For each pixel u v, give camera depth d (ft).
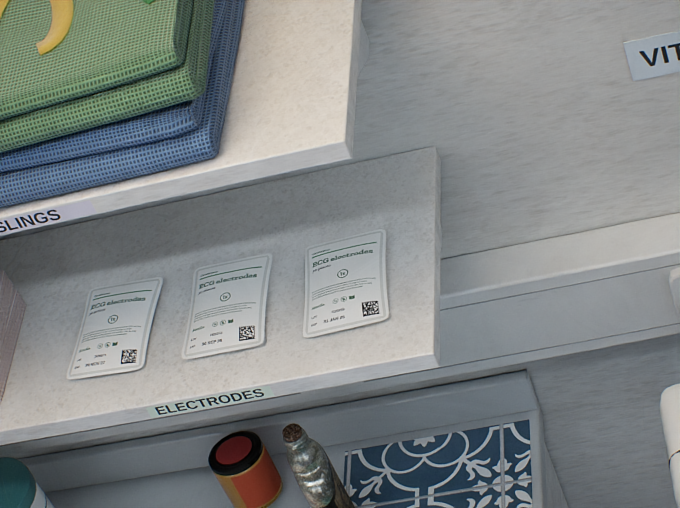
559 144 5.851
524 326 6.207
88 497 7.198
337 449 6.947
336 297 5.418
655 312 6.125
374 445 6.899
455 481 6.621
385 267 5.478
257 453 6.691
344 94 4.740
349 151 4.624
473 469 6.635
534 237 6.169
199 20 4.756
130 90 4.569
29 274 6.085
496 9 5.461
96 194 4.781
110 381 5.545
